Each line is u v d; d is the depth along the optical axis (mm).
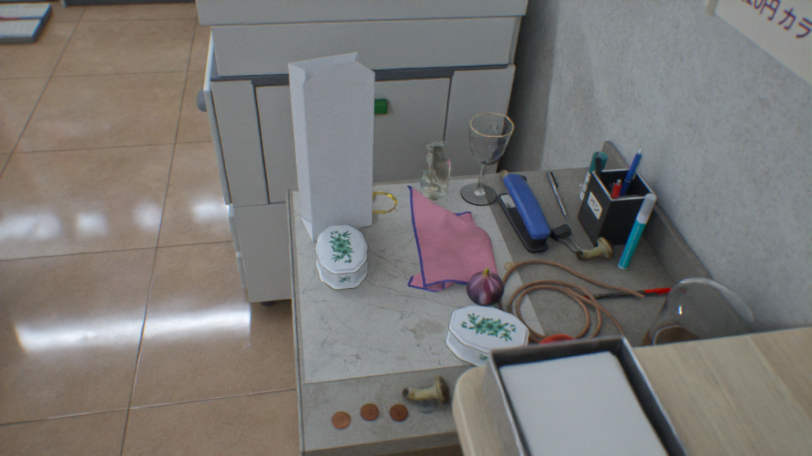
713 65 849
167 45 3080
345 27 1276
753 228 799
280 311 1836
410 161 1539
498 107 1474
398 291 918
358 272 912
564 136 1337
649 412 523
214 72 1320
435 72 1382
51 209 2132
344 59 875
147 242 2030
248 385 1643
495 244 1003
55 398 1591
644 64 1013
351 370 810
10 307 1806
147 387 1626
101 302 1833
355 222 1000
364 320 874
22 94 2682
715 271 880
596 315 900
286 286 1768
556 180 1140
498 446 526
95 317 1791
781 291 760
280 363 1699
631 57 1050
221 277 1928
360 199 973
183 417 1565
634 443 490
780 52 730
